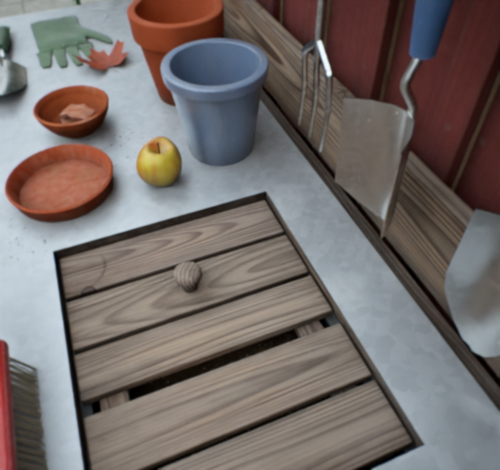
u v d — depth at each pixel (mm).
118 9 1096
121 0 1132
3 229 617
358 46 640
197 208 638
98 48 964
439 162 519
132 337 516
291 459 428
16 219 630
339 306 527
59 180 674
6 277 563
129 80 874
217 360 562
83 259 593
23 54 951
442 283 509
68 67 911
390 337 500
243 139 672
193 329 522
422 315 518
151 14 775
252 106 637
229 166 698
